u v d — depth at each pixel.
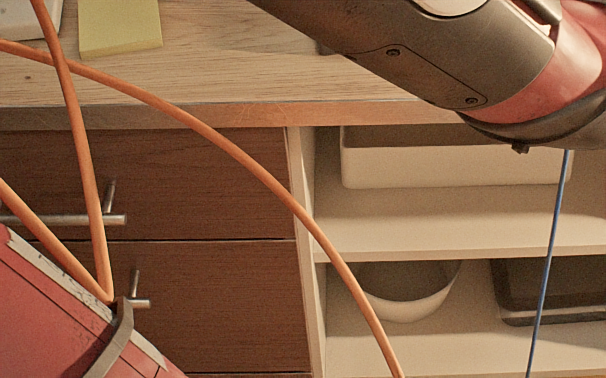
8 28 0.959
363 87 0.937
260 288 1.117
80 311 0.320
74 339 0.308
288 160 0.984
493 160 1.179
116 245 1.059
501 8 0.415
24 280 0.311
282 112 0.933
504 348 1.354
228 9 1.010
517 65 0.435
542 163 1.186
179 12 1.006
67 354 0.302
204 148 0.966
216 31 0.987
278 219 1.039
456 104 0.453
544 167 1.191
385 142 1.252
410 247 1.147
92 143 0.955
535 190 1.208
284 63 0.957
